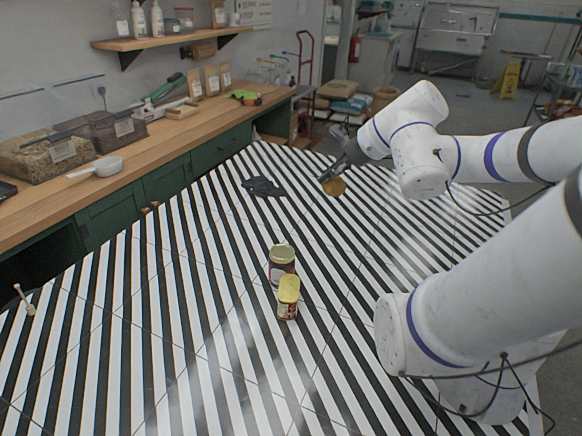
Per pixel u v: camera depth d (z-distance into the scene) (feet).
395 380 2.664
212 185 5.124
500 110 18.110
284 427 2.349
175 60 7.594
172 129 6.144
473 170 2.292
